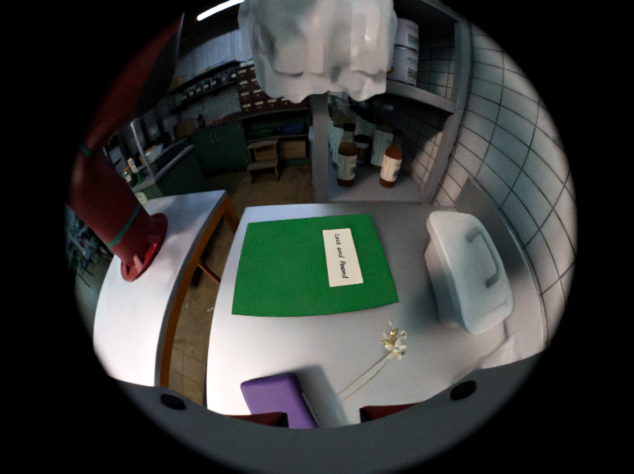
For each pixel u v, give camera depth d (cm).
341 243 23.4
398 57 19.6
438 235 16.7
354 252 22.4
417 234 26.1
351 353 14.9
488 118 14.8
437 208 30.8
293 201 165.9
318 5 5.8
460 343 12.9
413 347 14.4
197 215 28.5
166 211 30.4
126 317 11.1
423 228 27.0
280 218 29.1
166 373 9.6
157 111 98.2
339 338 16.2
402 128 55.6
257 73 16.4
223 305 18.4
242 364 13.4
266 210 30.6
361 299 18.0
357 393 11.4
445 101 20.9
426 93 20.8
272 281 19.7
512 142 11.0
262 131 180.0
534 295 6.4
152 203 34.2
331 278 19.9
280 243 23.6
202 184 112.5
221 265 116.8
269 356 14.6
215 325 16.4
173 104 130.1
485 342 11.2
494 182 19.0
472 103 17.4
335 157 52.0
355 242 23.5
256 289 18.9
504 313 8.3
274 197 171.4
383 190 47.8
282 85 19.2
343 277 20.0
